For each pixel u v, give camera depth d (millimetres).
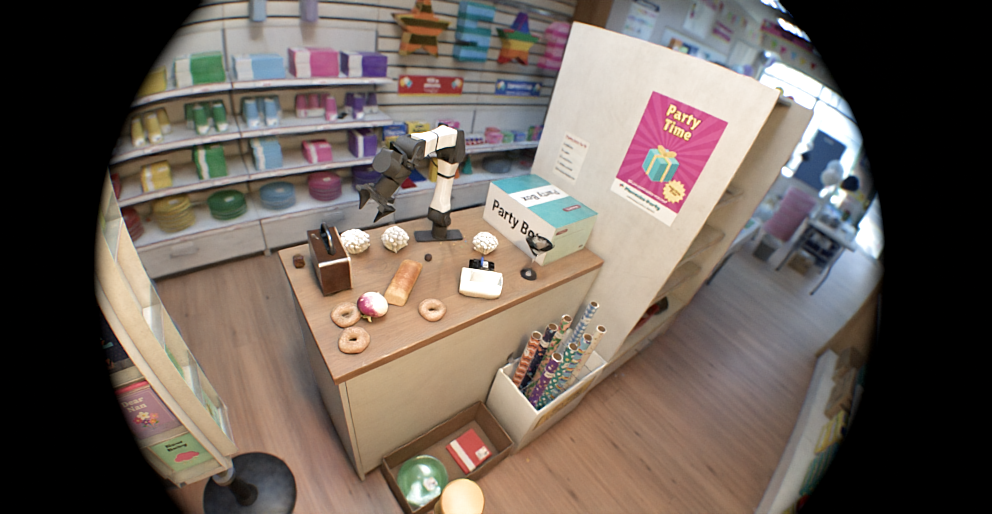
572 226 1378
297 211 2310
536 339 1318
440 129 1096
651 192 1308
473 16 2391
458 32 2477
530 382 1632
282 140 2315
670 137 1189
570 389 1500
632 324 1548
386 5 2163
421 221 1502
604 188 1469
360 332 964
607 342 1693
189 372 818
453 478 1531
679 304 2337
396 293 1090
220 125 1765
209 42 1673
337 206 2475
